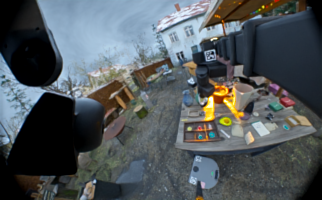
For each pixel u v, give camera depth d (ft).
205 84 0.685
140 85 16.507
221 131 1.089
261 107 0.877
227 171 1.303
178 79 12.548
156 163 2.671
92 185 0.962
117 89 11.008
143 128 5.333
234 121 1.070
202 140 1.091
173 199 1.138
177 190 1.404
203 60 0.576
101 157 3.553
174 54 25.142
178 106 6.100
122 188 1.656
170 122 4.888
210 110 1.666
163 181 1.838
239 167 1.172
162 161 2.692
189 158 2.414
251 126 0.792
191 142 1.214
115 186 1.557
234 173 1.118
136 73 16.077
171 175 1.996
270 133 0.465
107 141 5.146
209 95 0.732
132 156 3.328
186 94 1.890
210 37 11.752
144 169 2.496
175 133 3.940
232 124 1.075
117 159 3.273
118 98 9.118
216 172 1.345
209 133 1.194
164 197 1.254
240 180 0.831
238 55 0.193
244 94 0.927
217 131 1.097
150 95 11.130
